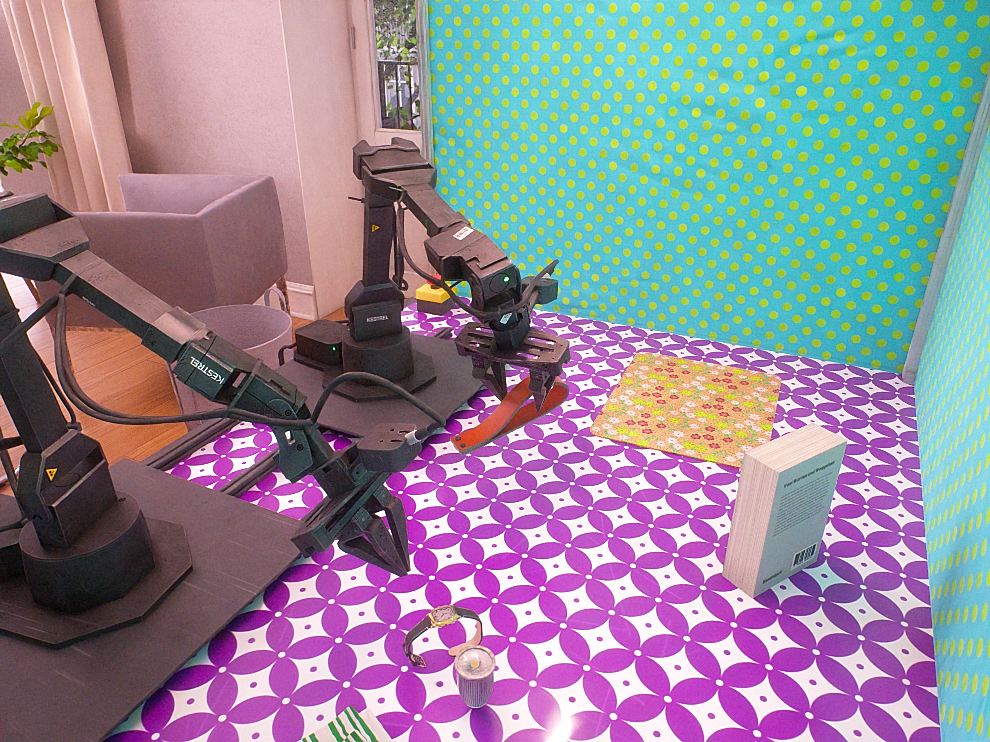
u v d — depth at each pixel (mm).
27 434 739
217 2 2991
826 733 689
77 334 3320
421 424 1160
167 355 667
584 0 1352
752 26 1246
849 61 1203
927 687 736
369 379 628
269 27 2921
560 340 883
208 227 2464
